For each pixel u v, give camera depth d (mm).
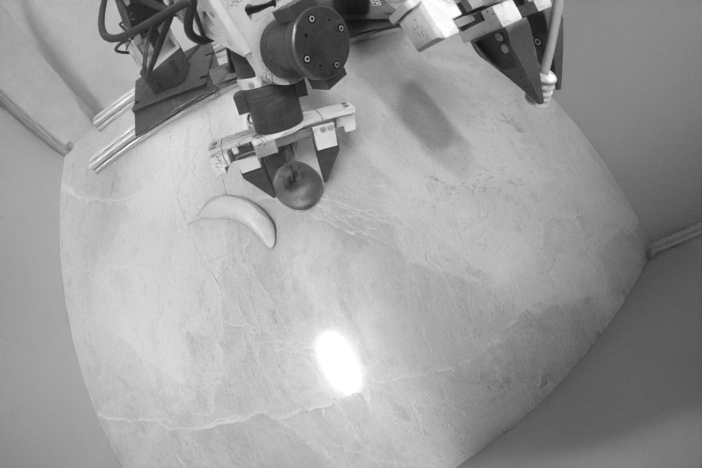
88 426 224
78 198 395
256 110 236
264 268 352
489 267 349
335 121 287
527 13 124
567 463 144
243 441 271
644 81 244
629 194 376
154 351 308
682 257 234
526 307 328
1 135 215
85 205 389
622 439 114
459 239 363
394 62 485
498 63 142
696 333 118
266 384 301
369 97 450
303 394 297
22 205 270
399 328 325
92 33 496
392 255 357
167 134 435
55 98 604
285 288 343
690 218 236
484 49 143
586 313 318
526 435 233
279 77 200
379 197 385
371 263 354
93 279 340
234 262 355
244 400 292
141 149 426
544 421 235
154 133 438
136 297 334
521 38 116
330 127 273
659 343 171
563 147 422
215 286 343
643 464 68
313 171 345
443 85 464
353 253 359
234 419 282
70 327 307
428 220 373
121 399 275
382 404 292
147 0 141
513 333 317
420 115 437
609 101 339
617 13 219
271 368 308
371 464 262
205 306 334
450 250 358
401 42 511
